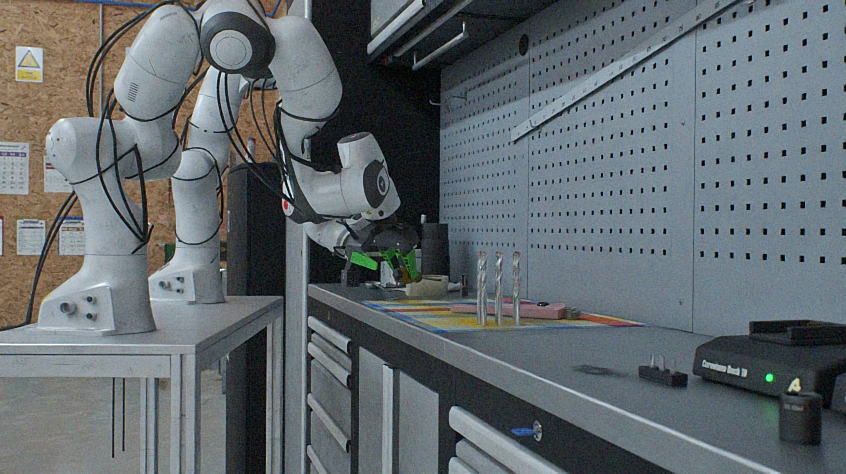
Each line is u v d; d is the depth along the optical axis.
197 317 1.756
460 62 2.537
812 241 1.141
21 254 6.727
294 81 1.445
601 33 1.705
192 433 1.342
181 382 1.347
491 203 2.285
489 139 2.302
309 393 2.592
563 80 1.869
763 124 1.236
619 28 1.636
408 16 2.160
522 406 1.025
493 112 2.274
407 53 2.474
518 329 1.424
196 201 2.063
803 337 0.894
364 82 2.648
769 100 1.224
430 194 2.717
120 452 4.108
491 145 2.287
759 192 1.244
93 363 1.339
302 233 2.749
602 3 1.701
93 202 1.467
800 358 0.835
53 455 4.043
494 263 2.261
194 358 1.341
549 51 1.939
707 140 1.365
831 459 0.622
